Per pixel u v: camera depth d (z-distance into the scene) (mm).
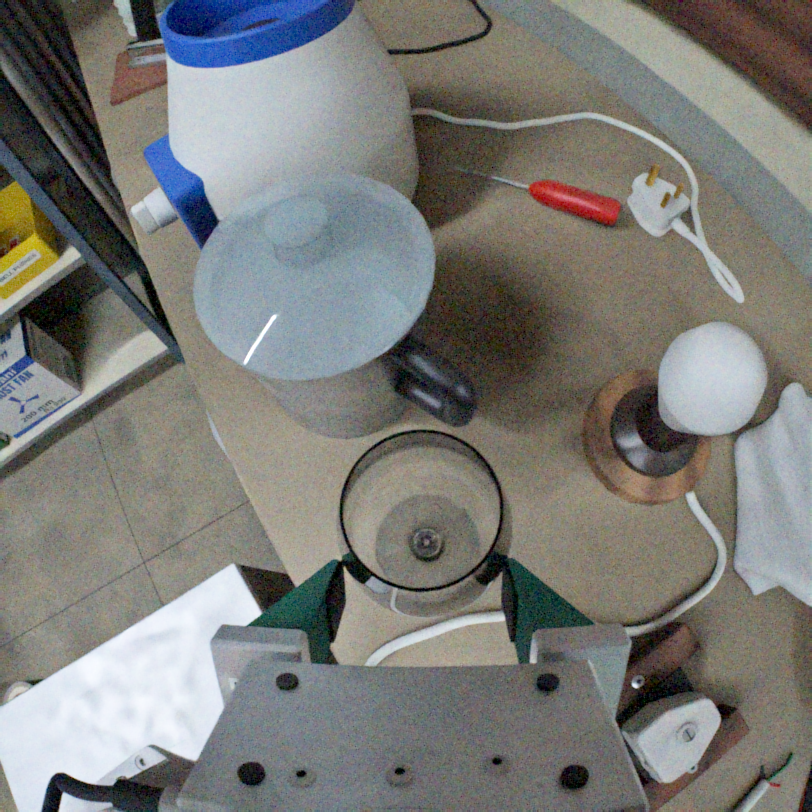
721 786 241
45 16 657
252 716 114
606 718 108
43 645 1086
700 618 283
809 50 243
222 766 96
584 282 371
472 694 123
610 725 105
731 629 277
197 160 294
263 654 145
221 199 310
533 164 416
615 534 307
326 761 100
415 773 96
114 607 1119
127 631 468
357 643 295
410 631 295
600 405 322
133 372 1235
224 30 286
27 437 1185
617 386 326
